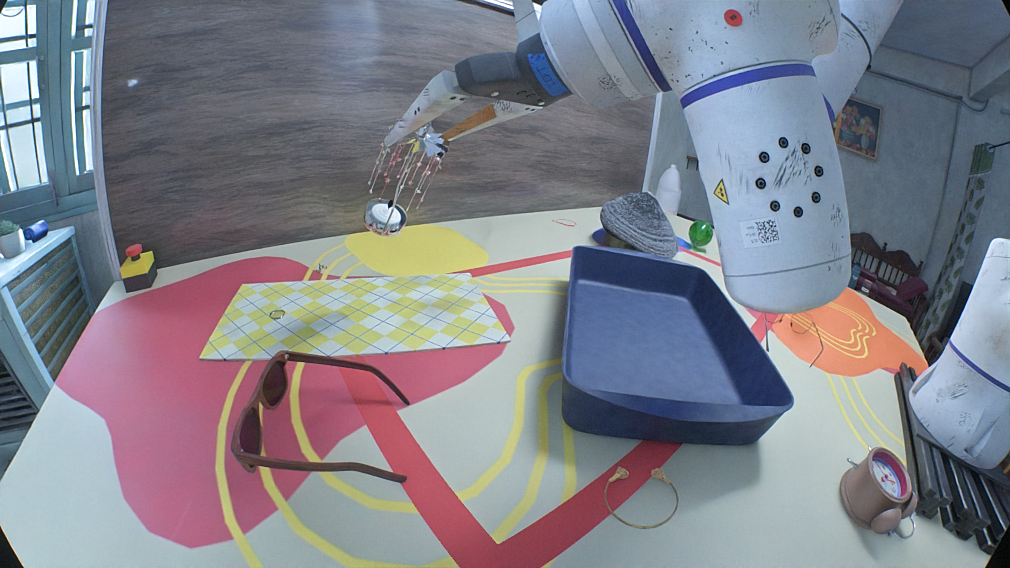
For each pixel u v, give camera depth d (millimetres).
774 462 272
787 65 122
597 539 219
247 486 208
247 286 509
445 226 923
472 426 329
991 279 138
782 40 119
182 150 479
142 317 363
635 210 829
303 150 660
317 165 693
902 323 610
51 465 101
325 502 221
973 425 127
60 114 401
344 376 368
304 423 293
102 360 251
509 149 1002
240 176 588
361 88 684
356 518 215
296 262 629
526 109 317
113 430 180
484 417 343
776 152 140
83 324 566
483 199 1014
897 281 2103
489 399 368
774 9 113
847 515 176
